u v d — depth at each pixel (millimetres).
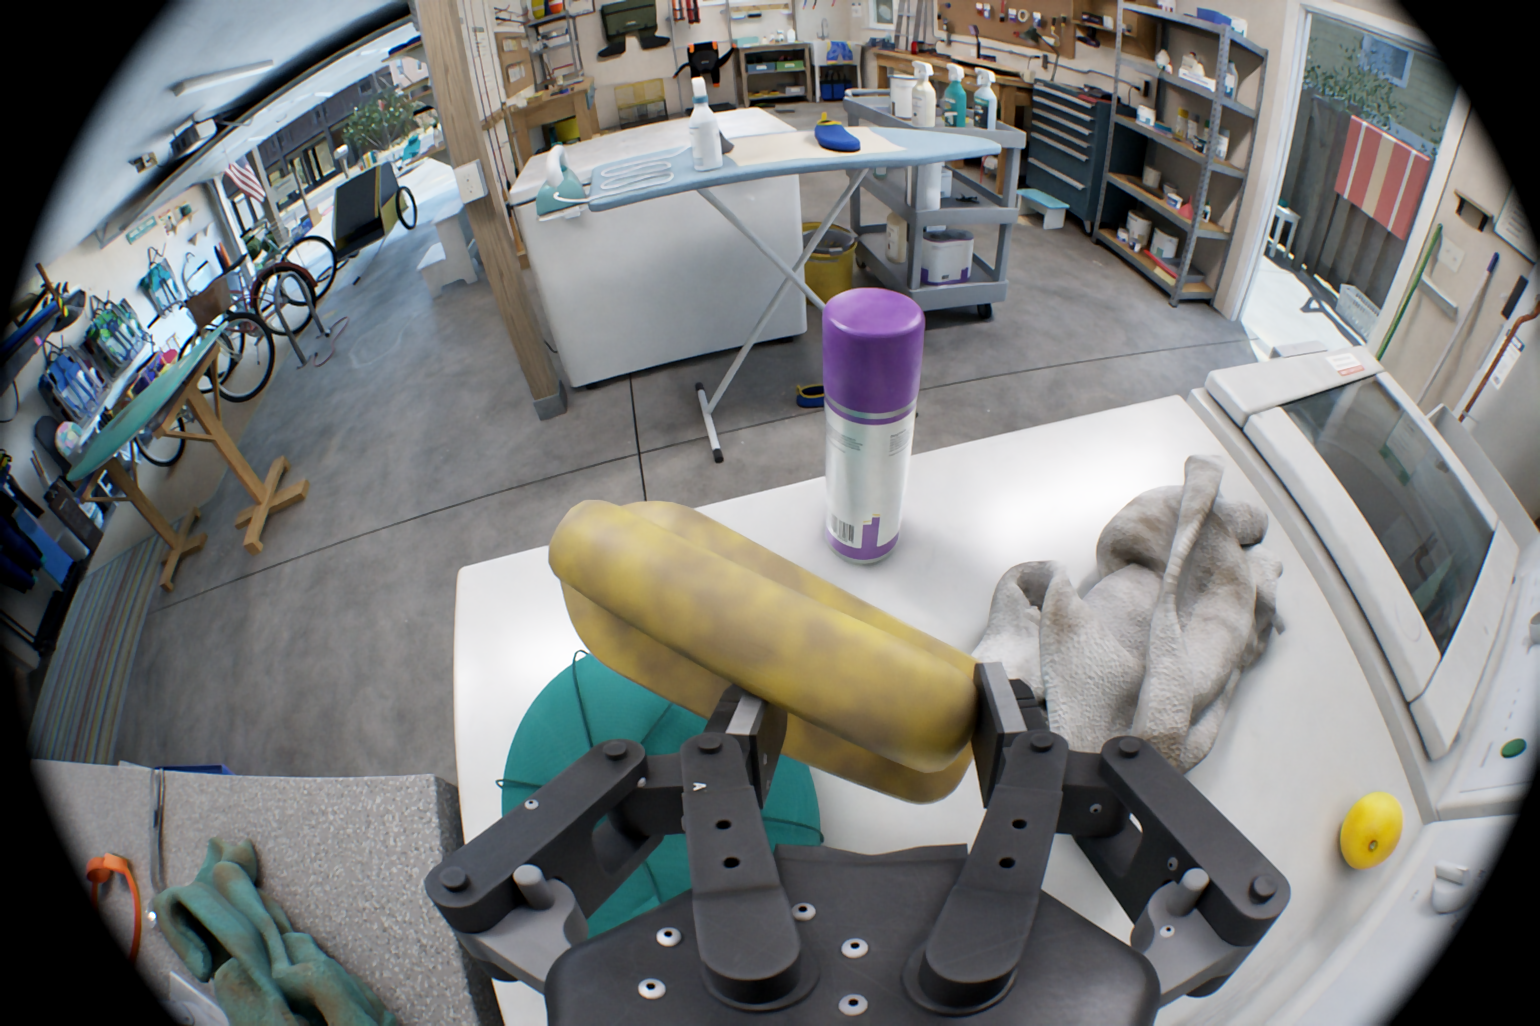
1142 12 1549
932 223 1750
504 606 396
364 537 1659
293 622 1425
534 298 2601
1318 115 1829
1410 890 113
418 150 7206
